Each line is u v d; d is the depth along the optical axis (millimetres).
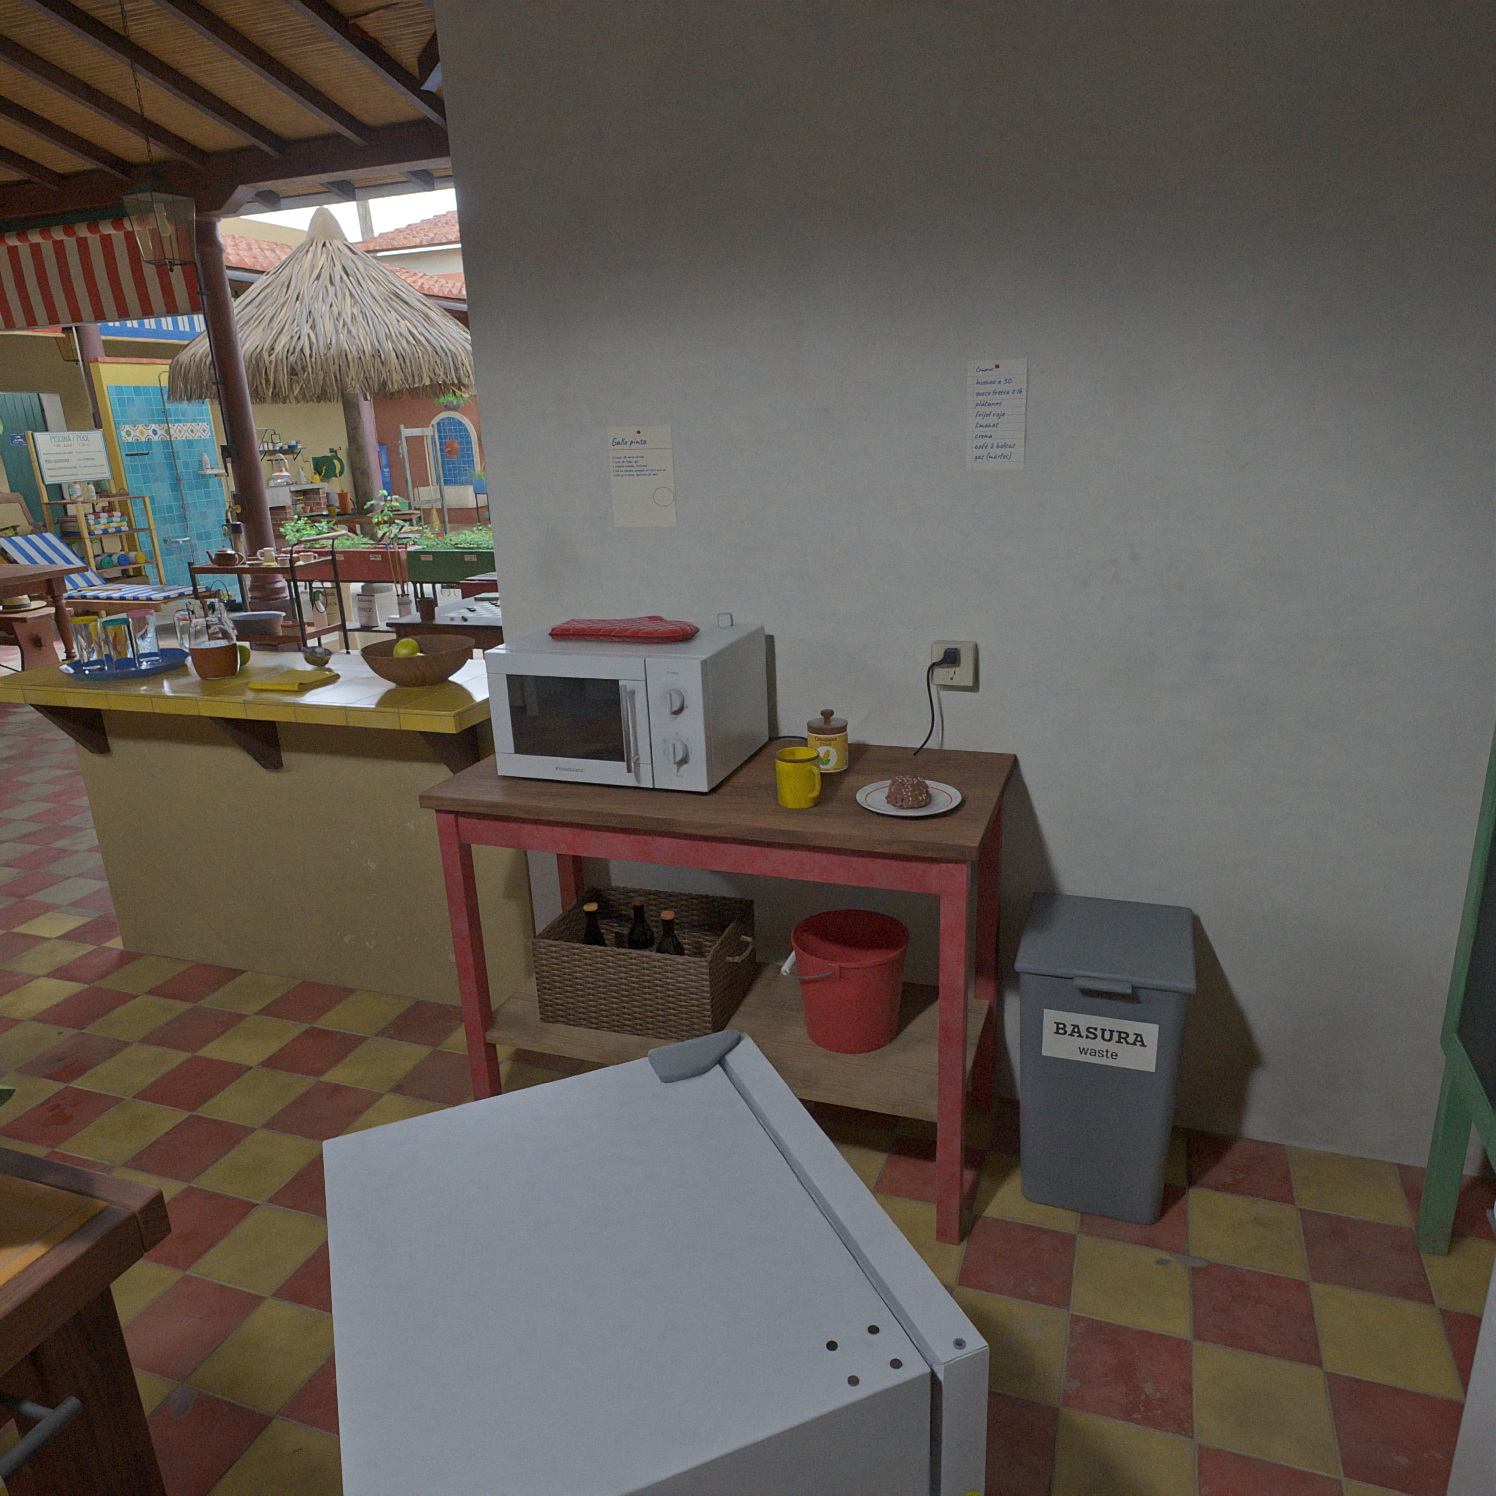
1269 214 1832
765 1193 973
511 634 2580
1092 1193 2112
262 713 2625
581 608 2496
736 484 2285
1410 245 1780
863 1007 2148
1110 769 2199
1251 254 1857
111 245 7351
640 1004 2262
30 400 13388
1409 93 1722
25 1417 962
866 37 1955
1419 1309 1882
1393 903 2093
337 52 5618
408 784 2821
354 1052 2789
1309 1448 1642
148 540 10481
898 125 1980
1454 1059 1813
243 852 3097
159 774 3117
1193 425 1964
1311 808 2092
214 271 7030
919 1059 2168
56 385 13187
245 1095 2627
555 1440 745
